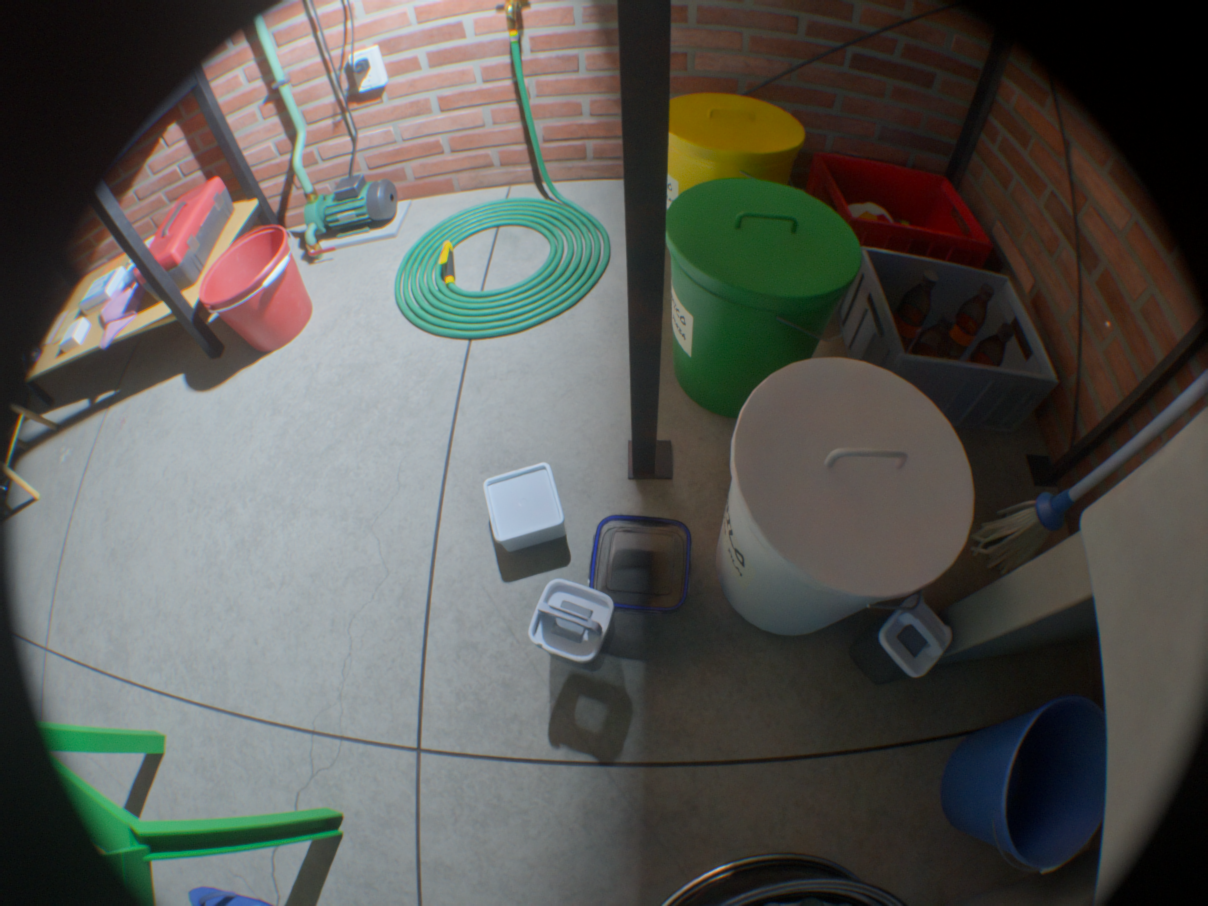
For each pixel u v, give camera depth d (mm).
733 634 890
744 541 670
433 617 914
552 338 1133
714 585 923
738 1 805
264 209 1242
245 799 774
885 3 720
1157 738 233
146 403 1158
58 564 969
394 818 778
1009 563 862
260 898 692
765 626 861
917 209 1206
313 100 975
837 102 1046
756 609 806
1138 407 660
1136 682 273
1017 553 837
